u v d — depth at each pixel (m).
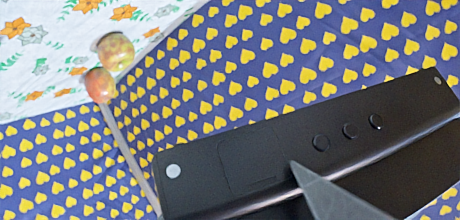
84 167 0.589
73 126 0.610
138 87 0.645
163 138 0.649
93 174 0.603
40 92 0.444
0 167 0.405
